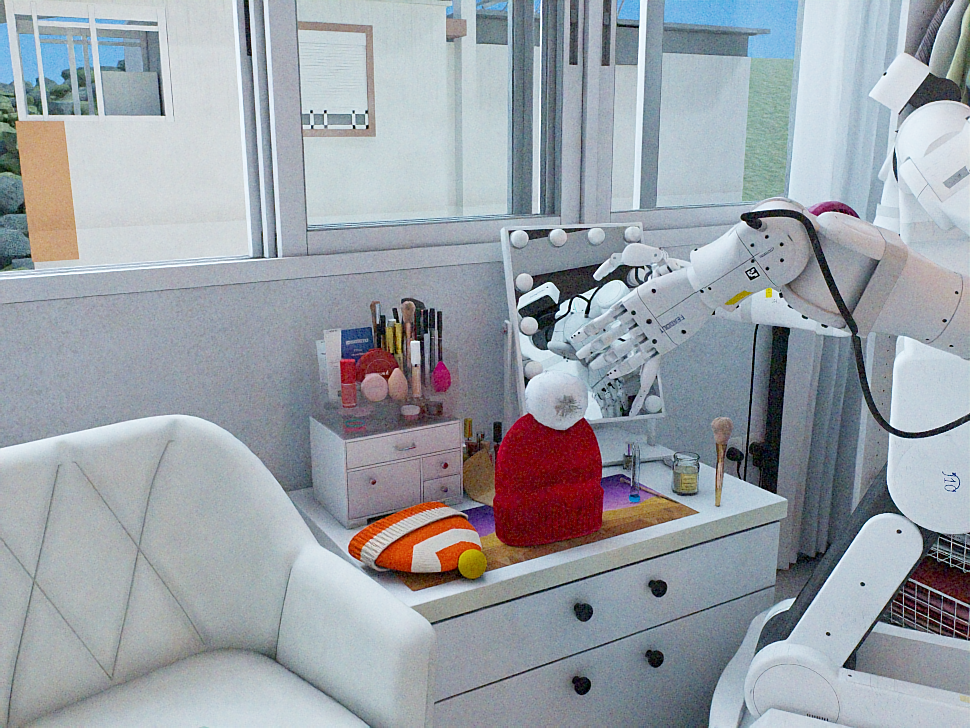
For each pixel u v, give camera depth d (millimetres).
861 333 923
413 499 1727
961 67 1874
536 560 1546
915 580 2152
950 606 2094
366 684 1249
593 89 2048
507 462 1566
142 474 1399
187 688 1328
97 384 1647
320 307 1831
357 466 1652
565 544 1603
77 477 1339
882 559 1348
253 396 1799
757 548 1791
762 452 2503
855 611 1381
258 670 1377
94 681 1333
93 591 1338
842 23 2207
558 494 1596
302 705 1281
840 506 2679
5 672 1252
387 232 1885
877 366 2136
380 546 1476
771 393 2087
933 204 1028
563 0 1984
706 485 1868
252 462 1445
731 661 1646
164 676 1368
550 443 1583
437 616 1427
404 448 1678
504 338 1927
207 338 1730
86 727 1244
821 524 2655
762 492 1831
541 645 1558
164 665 1402
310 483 1900
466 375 2038
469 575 1467
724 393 2462
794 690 1412
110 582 1354
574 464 1598
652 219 2230
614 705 1679
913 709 1343
